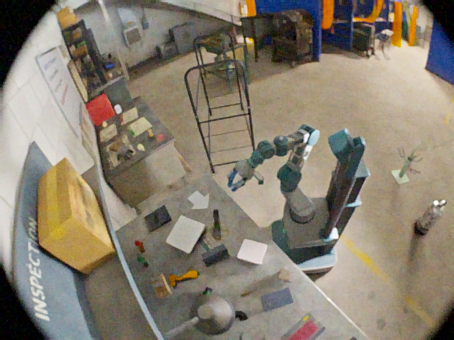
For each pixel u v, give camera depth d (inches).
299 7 147.05
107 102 87.38
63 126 44.08
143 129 79.63
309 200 49.15
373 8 166.99
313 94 135.36
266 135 113.25
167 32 239.43
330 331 27.20
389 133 103.99
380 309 52.61
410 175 84.19
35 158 22.28
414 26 215.03
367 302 55.58
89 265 20.21
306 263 59.86
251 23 154.02
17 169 17.45
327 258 59.63
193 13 238.04
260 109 129.52
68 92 60.17
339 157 26.89
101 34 188.35
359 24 163.76
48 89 39.24
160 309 33.07
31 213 16.45
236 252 39.23
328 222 41.19
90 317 16.46
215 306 19.77
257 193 90.79
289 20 135.92
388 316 50.06
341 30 179.45
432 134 99.53
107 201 56.06
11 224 12.76
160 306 33.45
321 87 140.92
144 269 38.52
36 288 11.21
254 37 163.36
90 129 79.30
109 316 17.31
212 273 37.06
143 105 93.59
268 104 132.21
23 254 11.90
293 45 149.66
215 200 47.39
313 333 27.32
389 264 61.94
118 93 122.12
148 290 35.60
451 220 64.30
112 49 209.96
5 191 13.52
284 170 48.98
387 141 100.23
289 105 129.14
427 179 80.73
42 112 31.89
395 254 63.64
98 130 87.31
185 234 41.70
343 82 144.35
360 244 69.59
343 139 25.52
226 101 140.62
